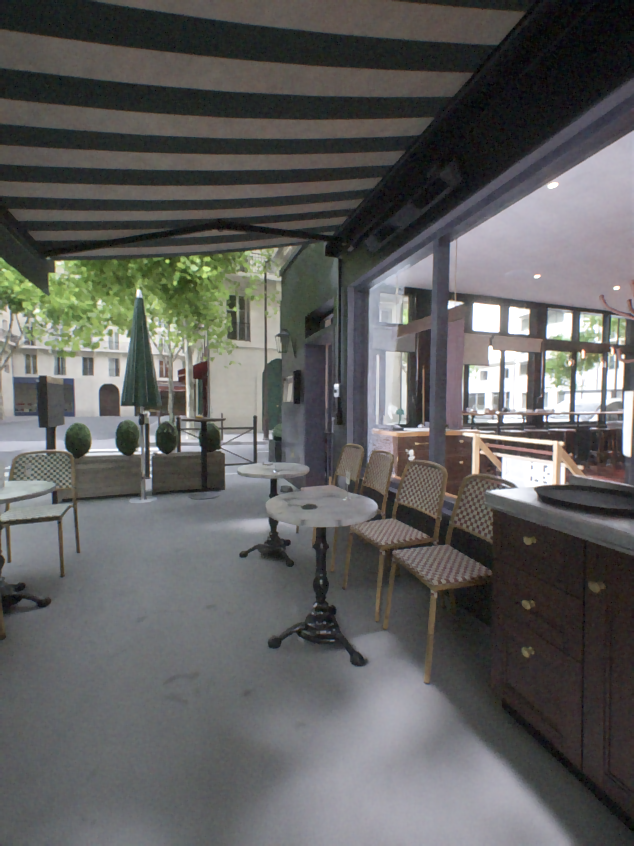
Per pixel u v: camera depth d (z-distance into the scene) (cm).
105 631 207.2
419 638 200.9
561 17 162.8
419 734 143.4
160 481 518.6
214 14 135.5
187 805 118.8
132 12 130.2
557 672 127.1
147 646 194.2
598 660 114.0
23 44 134.8
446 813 116.8
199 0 129.9
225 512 432.7
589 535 111.5
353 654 181.2
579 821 115.7
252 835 110.7
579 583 118.6
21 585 252.8
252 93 172.2
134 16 131.5
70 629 209.4
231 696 161.2
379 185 284.3
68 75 148.2
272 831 111.7
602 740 113.8
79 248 283.3
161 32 138.5
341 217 333.7
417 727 146.4
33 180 205.8
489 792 123.1
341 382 400.1
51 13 126.7
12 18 126.5
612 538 105.7
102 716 151.8
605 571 111.4
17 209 230.2
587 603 116.5
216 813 116.5
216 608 229.4
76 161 196.7
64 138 179.5
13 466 297.2
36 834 112.0
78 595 246.1
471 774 128.7
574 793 123.6
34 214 238.1
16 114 162.1
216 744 139.0
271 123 193.1
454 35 167.6
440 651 190.7
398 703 157.7
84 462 486.7
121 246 299.7
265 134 200.5
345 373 390.0
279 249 599.9
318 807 118.0
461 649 192.4
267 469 299.4
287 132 202.6
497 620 149.3
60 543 272.3
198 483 535.9
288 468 304.3
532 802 120.5
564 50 169.0
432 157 242.3
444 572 179.2
